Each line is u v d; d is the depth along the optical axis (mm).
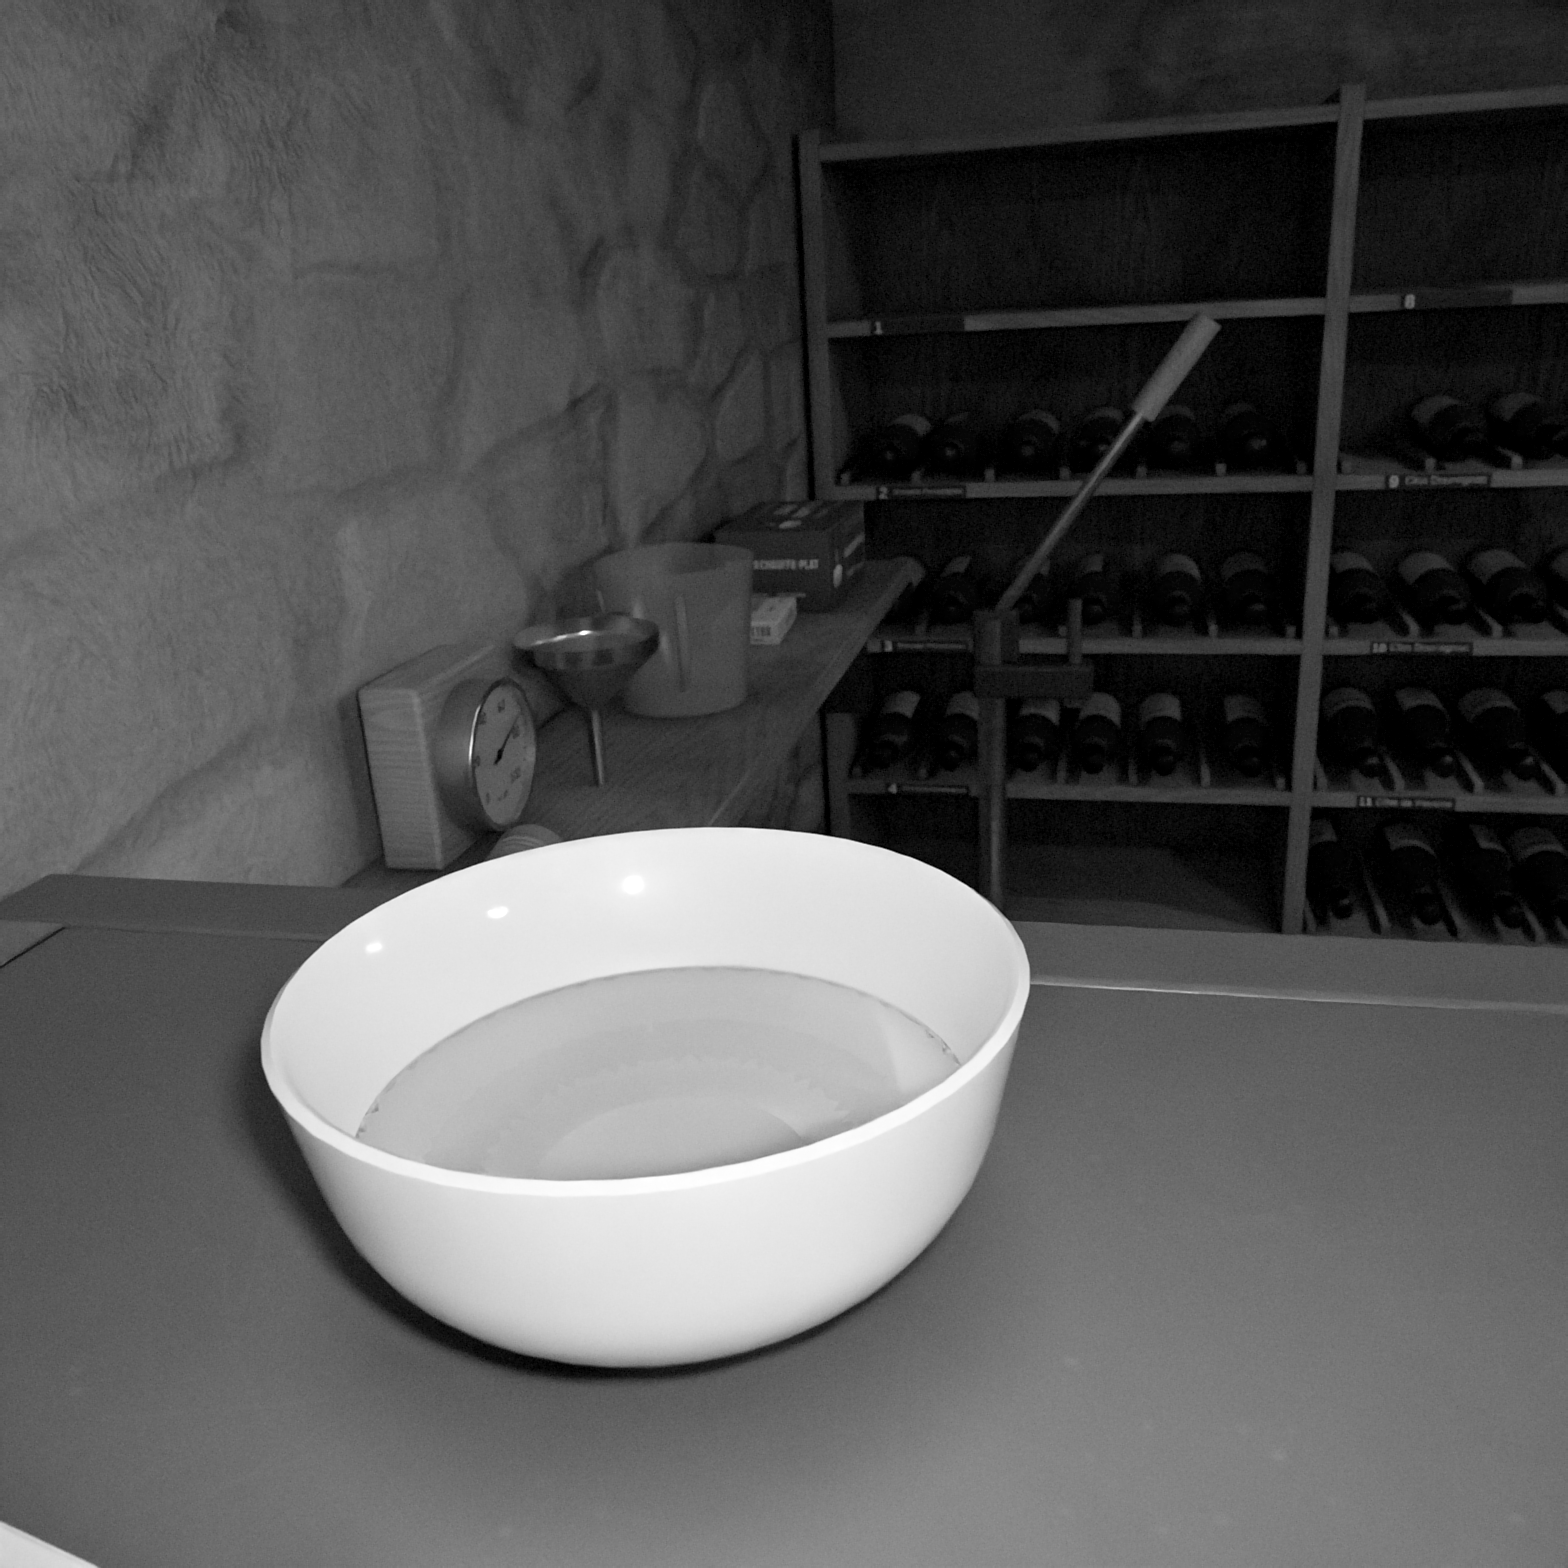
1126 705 2367
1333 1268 311
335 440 833
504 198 1046
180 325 695
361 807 873
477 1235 238
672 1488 264
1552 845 2163
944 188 2159
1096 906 2235
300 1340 307
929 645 2081
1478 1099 369
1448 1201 330
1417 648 1925
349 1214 260
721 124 1580
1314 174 1960
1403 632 1968
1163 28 2031
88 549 638
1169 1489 257
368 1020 329
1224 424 2017
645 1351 252
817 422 2008
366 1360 300
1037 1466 264
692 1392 287
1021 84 2097
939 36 2101
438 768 838
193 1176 368
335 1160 249
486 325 1023
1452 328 2066
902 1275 316
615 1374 292
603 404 1252
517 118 1064
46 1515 266
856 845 360
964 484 1990
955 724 2202
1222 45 2022
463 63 977
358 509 860
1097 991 434
